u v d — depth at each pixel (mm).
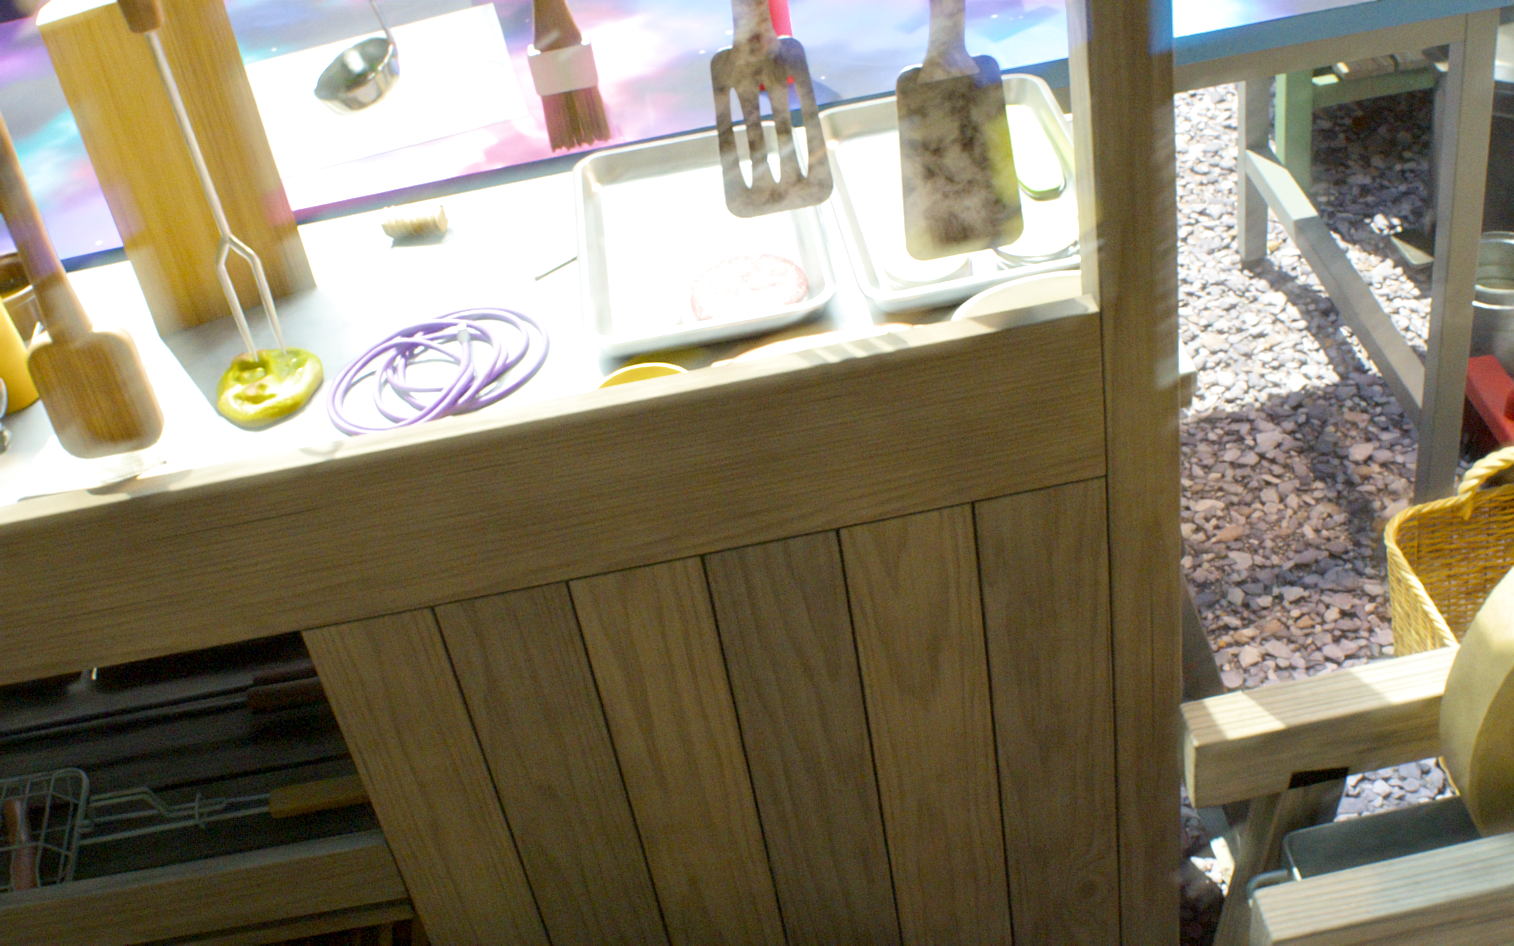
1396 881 1199
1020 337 1288
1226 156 3214
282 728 1764
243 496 1292
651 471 1320
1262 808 1398
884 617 1429
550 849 1543
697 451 1314
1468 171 2054
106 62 1492
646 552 1363
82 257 1895
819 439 1320
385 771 1467
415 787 1481
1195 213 3114
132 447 1314
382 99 1178
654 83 1984
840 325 1504
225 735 1767
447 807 1499
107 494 1289
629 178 1717
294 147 1996
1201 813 2129
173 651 1369
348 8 2252
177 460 1497
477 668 1412
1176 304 1287
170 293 1622
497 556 1350
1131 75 1177
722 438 1310
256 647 1857
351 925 1587
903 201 1293
